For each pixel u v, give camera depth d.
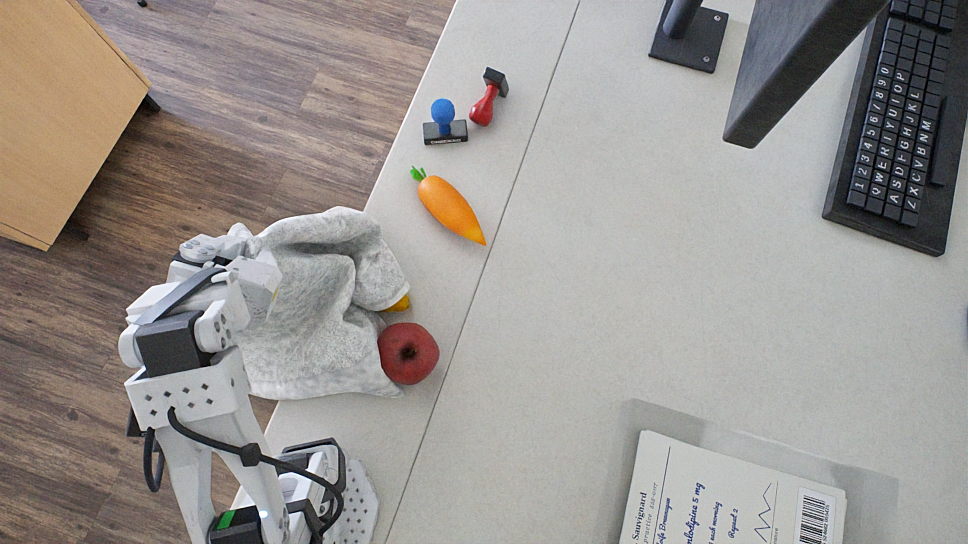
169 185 1.698
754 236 0.673
